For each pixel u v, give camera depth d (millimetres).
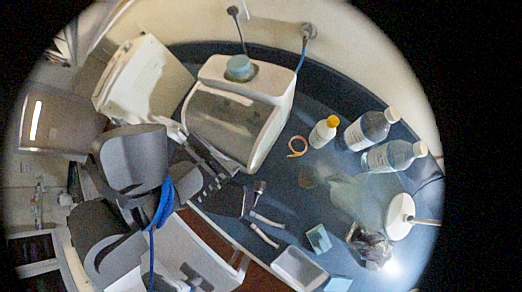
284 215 400
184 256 566
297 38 181
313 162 363
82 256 59
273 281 1177
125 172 91
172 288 242
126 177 93
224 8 171
